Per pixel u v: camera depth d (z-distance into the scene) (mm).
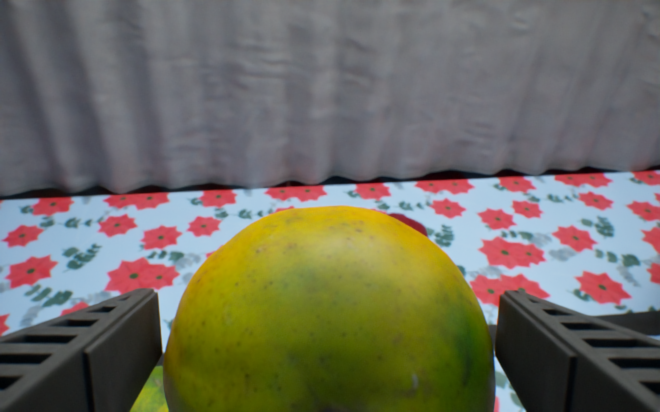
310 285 96
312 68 710
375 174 845
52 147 741
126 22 659
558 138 851
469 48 744
